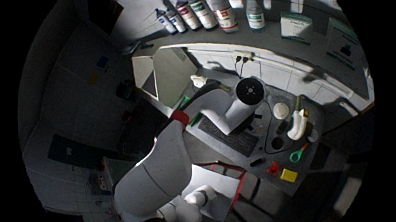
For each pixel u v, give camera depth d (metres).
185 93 1.066
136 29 0.883
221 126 0.310
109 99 2.409
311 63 0.178
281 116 0.564
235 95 0.257
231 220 1.020
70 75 1.382
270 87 0.689
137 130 2.614
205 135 0.816
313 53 0.176
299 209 0.642
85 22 1.017
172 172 0.185
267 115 0.645
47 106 1.029
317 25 0.146
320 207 0.452
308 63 0.186
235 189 0.635
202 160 1.569
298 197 0.734
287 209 0.740
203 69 1.069
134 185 0.158
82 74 1.627
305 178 0.788
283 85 0.593
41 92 0.747
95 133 2.349
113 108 2.581
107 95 2.330
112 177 1.291
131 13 0.621
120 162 1.781
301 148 0.456
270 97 0.669
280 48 0.238
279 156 0.523
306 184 0.746
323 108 0.429
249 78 0.244
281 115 0.565
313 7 0.101
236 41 0.328
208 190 0.672
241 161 0.630
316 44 0.171
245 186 1.154
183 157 0.211
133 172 0.180
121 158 2.634
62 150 1.172
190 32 0.510
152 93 1.147
